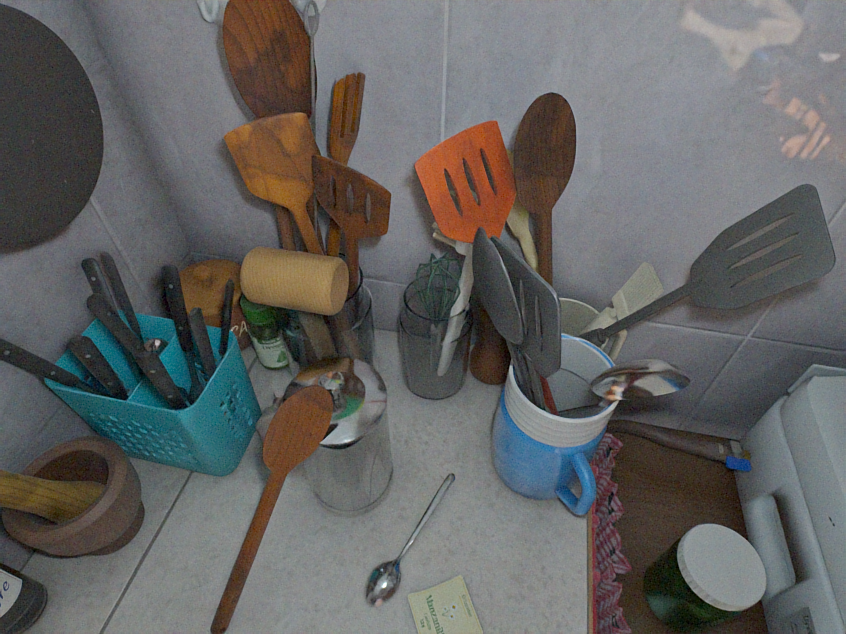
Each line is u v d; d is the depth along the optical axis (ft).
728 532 1.387
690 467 1.875
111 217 1.556
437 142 1.416
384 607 1.365
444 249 1.694
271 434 1.099
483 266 0.907
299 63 1.141
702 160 1.294
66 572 1.419
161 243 1.801
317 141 1.496
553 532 1.505
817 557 1.325
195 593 1.385
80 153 1.114
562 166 1.205
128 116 1.557
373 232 1.265
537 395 1.226
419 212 1.605
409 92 1.329
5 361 1.255
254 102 1.185
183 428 1.364
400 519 1.529
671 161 1.313
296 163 1.243
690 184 1.347
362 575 1.420
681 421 2.095
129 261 1.661
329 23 1.245
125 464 1.356
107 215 1.539
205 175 1.681
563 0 1.105
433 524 1.520
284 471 1.165
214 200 1.754
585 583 1.409
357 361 1.355
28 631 1.318
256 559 1.448
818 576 1.304
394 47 1.254
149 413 1.336
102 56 1.427
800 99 1.145
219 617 1.275
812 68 1.096
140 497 1.431
